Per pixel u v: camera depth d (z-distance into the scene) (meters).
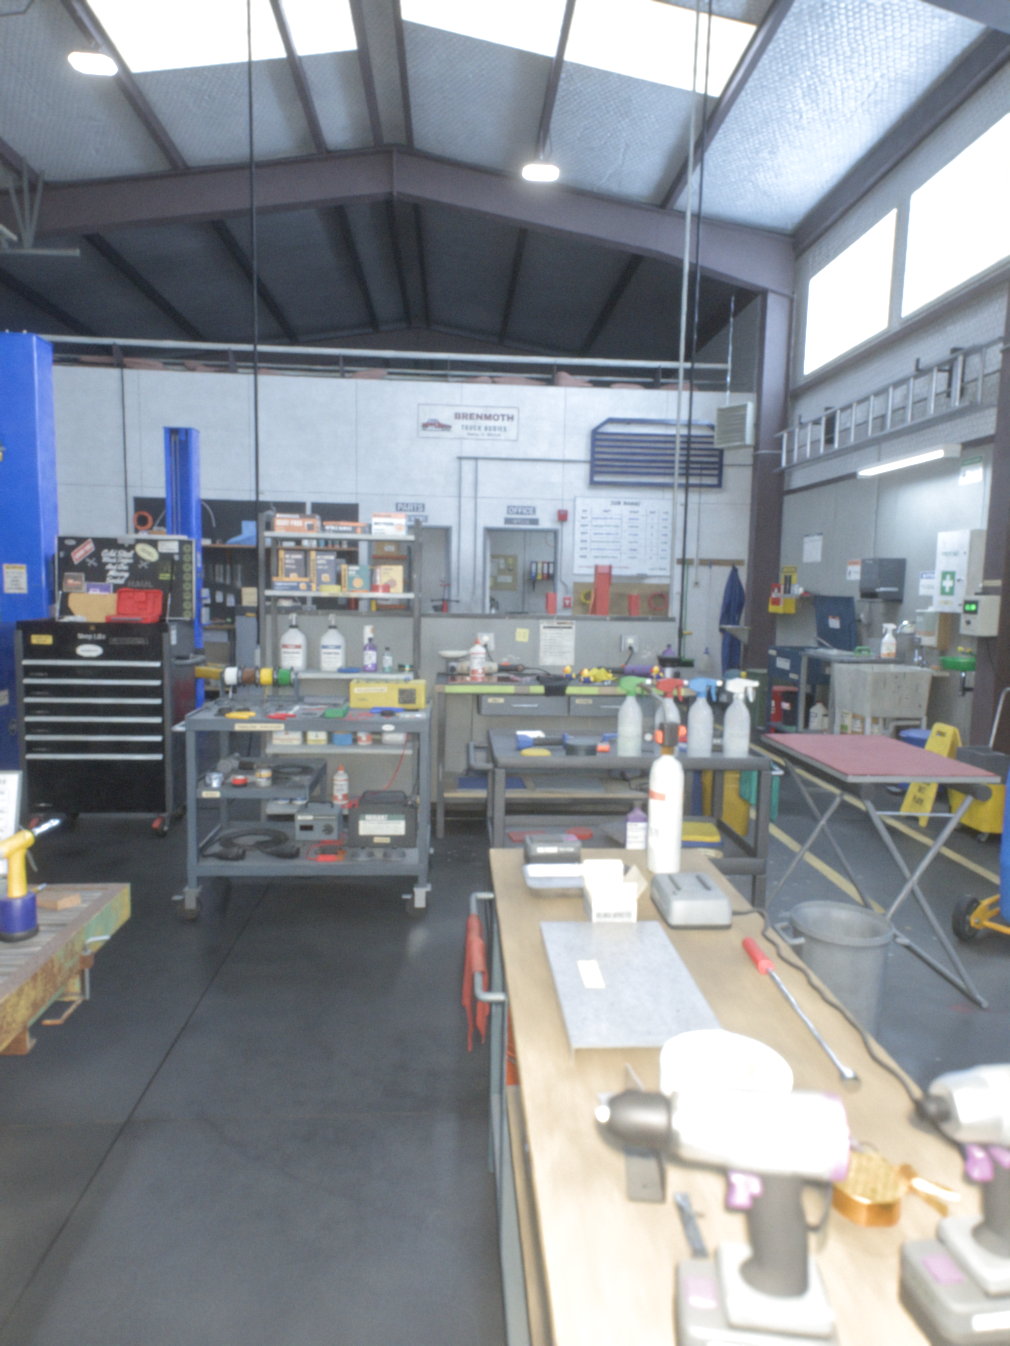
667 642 5.397
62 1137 2.233
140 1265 1.831
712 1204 0.912
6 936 2.209
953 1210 0.916
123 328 13.220
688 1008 1.267
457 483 10.124
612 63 6.931
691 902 1.622
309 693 5.286
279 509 10.000
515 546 14.416
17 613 5.221
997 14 4.950
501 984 2.076
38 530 5.178
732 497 10.353
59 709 4.621
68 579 5.054
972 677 5.971
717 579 10.447
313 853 3.772
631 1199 0.912
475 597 10.229
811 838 3.695
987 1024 2.911
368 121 8.465
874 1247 0.861
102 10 6.447
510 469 10.147
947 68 6.368
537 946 1.535
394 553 13.919
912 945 3.476
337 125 8.458
